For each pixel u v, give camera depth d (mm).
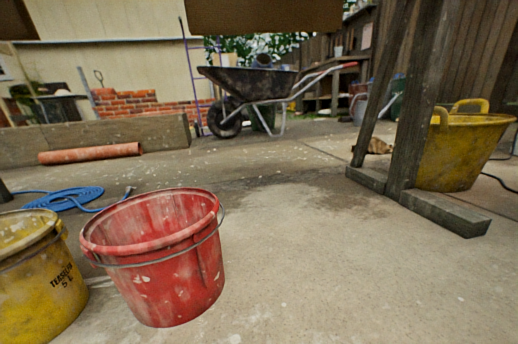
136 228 452
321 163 1220
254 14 584
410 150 648
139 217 454
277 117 4608
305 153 1466
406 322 353
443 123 653
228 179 1087
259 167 1241
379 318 363
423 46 559
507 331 329
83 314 415
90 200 950
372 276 447
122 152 1770
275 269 486
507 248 491
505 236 530
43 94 5223
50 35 5041
